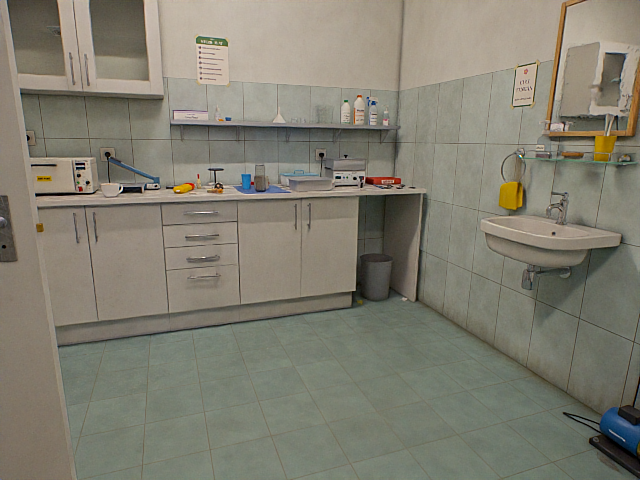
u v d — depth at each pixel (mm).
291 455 1633
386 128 3186
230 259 2640
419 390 2071
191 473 1539
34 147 2581
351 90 3189
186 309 2617
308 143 3168
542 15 2048
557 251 1692
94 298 2417
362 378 2170
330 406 1938
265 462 1596
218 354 2393
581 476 1548
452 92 2716
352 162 3032
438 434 1761
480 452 1662
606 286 1838
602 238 1699
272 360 2336
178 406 1923
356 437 1737
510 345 2392
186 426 1790
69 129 2622
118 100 2677
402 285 3341
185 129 2852
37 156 2597
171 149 2850
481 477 1538
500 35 2306
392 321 2863
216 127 2917
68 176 2362
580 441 1730
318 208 2766
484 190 2503
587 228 1851
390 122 3360
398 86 3313
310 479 1518
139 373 2189
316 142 3188
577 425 1829
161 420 1826
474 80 2519
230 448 1666
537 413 1906
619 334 1799
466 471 1565
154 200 2370
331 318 2899
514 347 2365
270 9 2863
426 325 2807
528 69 2145
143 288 2498
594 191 1860
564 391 2076
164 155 2844
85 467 1560
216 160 2967
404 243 3269
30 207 933
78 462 1584
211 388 2066
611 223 1799
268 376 2177
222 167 2992
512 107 2259
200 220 2522
